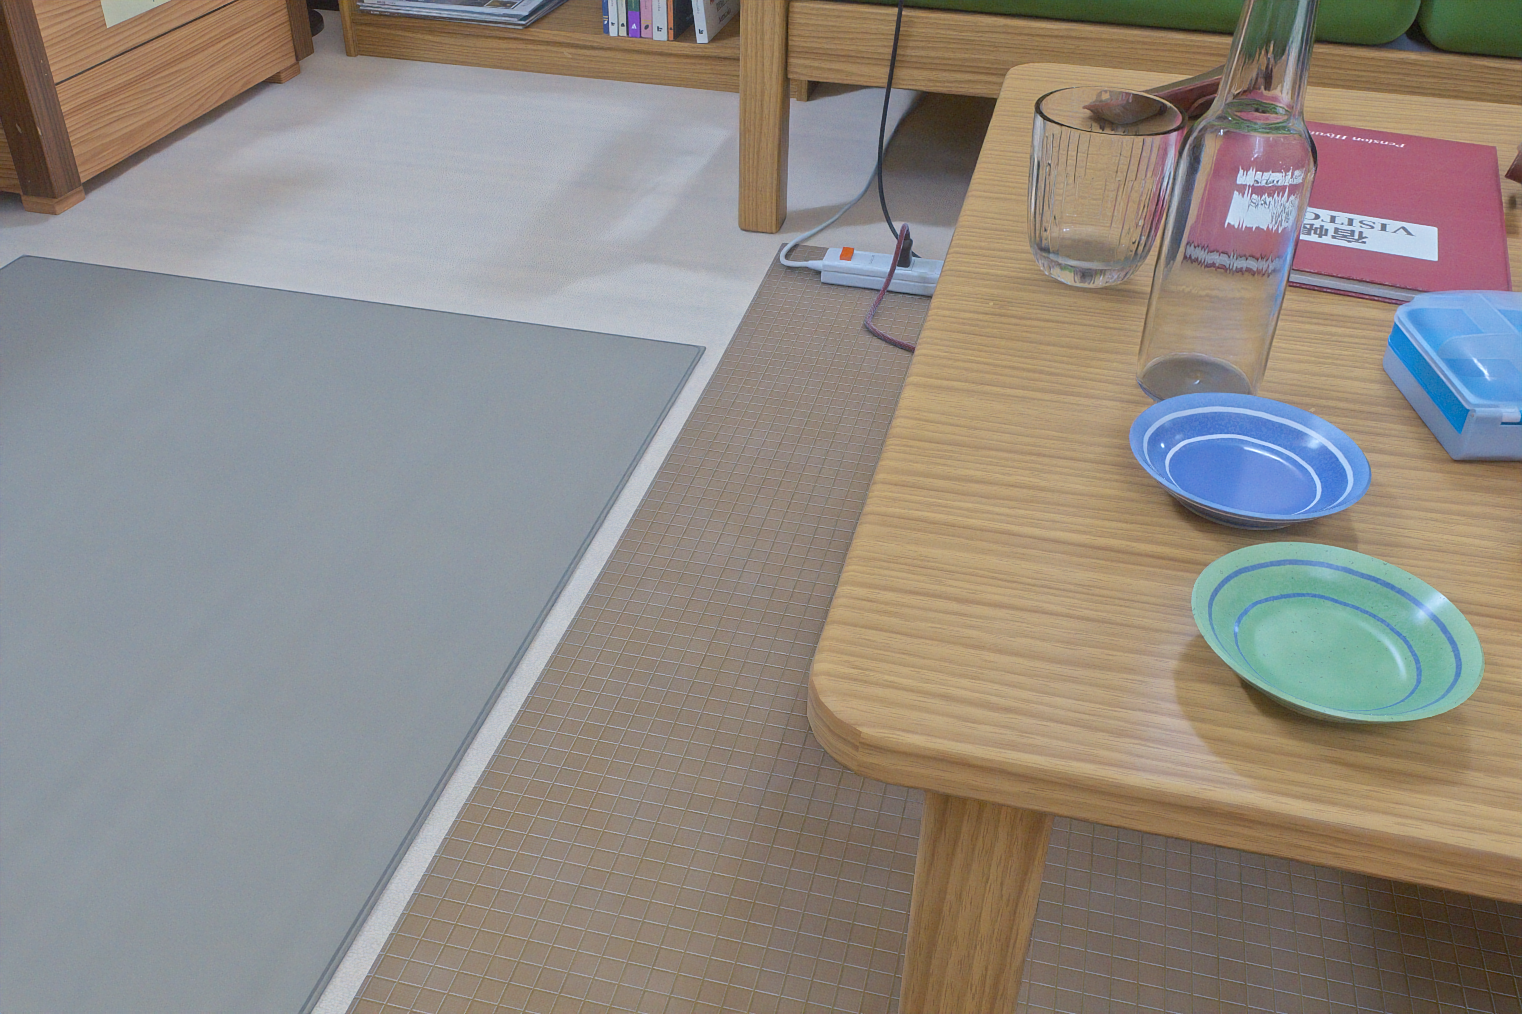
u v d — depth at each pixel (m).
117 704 1.033
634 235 1.770
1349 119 1.012
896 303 1.615
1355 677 0.495
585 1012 0.825
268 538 1.208
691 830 0.944
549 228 1.783
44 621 1.110
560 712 1.037
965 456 0.623
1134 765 0.465
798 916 0.886
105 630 1.102
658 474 1.307
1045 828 0.545
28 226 1.757
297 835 0.931
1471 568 0.561
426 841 0.936
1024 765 0.467
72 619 1.113
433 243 1.738
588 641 1.105
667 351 1.504
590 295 1.625
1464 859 0.442
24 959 0.846
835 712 0.485
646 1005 0.830
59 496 1.255
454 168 1.948
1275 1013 0.834
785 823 0.951
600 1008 0.828
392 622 1.117
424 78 2.274
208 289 1.607
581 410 1.397
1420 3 1.509
